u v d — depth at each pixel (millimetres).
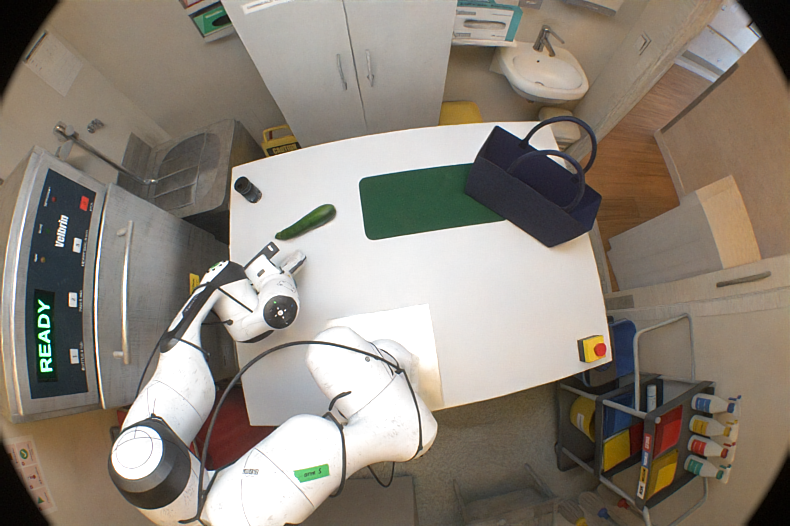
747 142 907
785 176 637
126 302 472
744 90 760
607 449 978
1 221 208
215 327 915
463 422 1543
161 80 898
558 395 1393
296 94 834
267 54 639
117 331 472
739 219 835
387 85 863
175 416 289
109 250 472
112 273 478
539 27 942
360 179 867
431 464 1497
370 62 751
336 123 1031
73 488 376
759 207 933
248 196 808
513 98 1480
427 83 870
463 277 807
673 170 1766
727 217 837
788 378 307
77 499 366
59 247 322
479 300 794
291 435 293
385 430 349
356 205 852
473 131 893
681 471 646
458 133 892
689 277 932
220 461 866
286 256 829
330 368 390
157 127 1167
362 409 378
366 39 659
